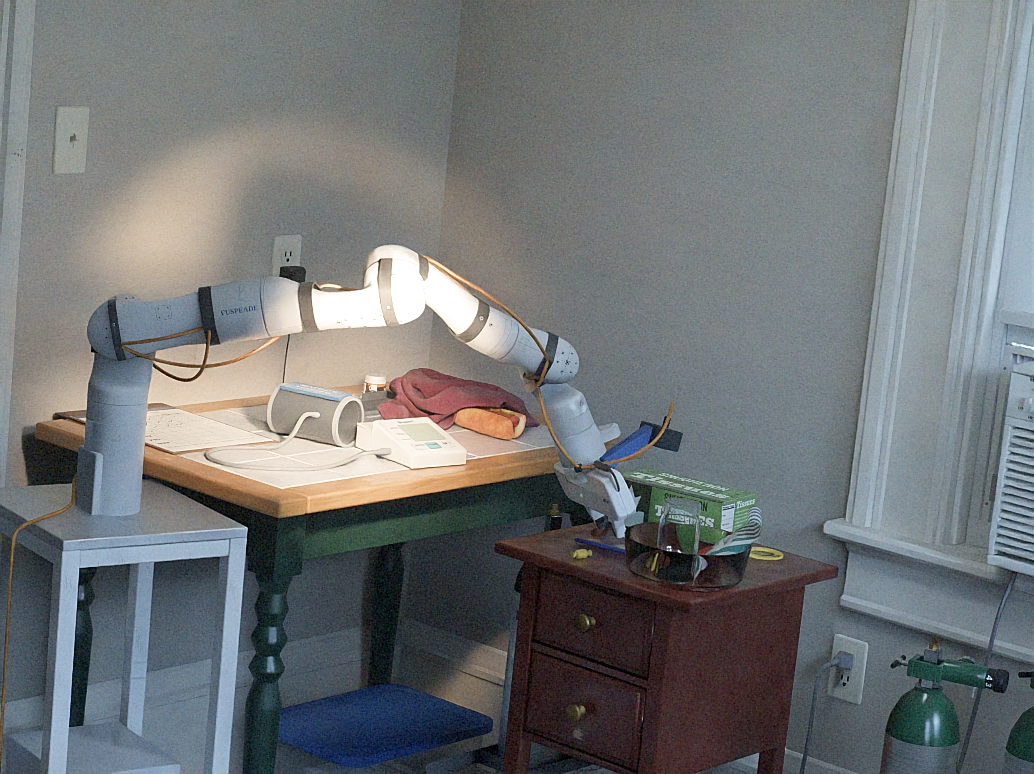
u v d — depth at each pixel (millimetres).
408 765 5158
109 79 4451
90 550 3871
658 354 4838
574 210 4940
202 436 4419
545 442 4657
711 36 4702
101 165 4476
